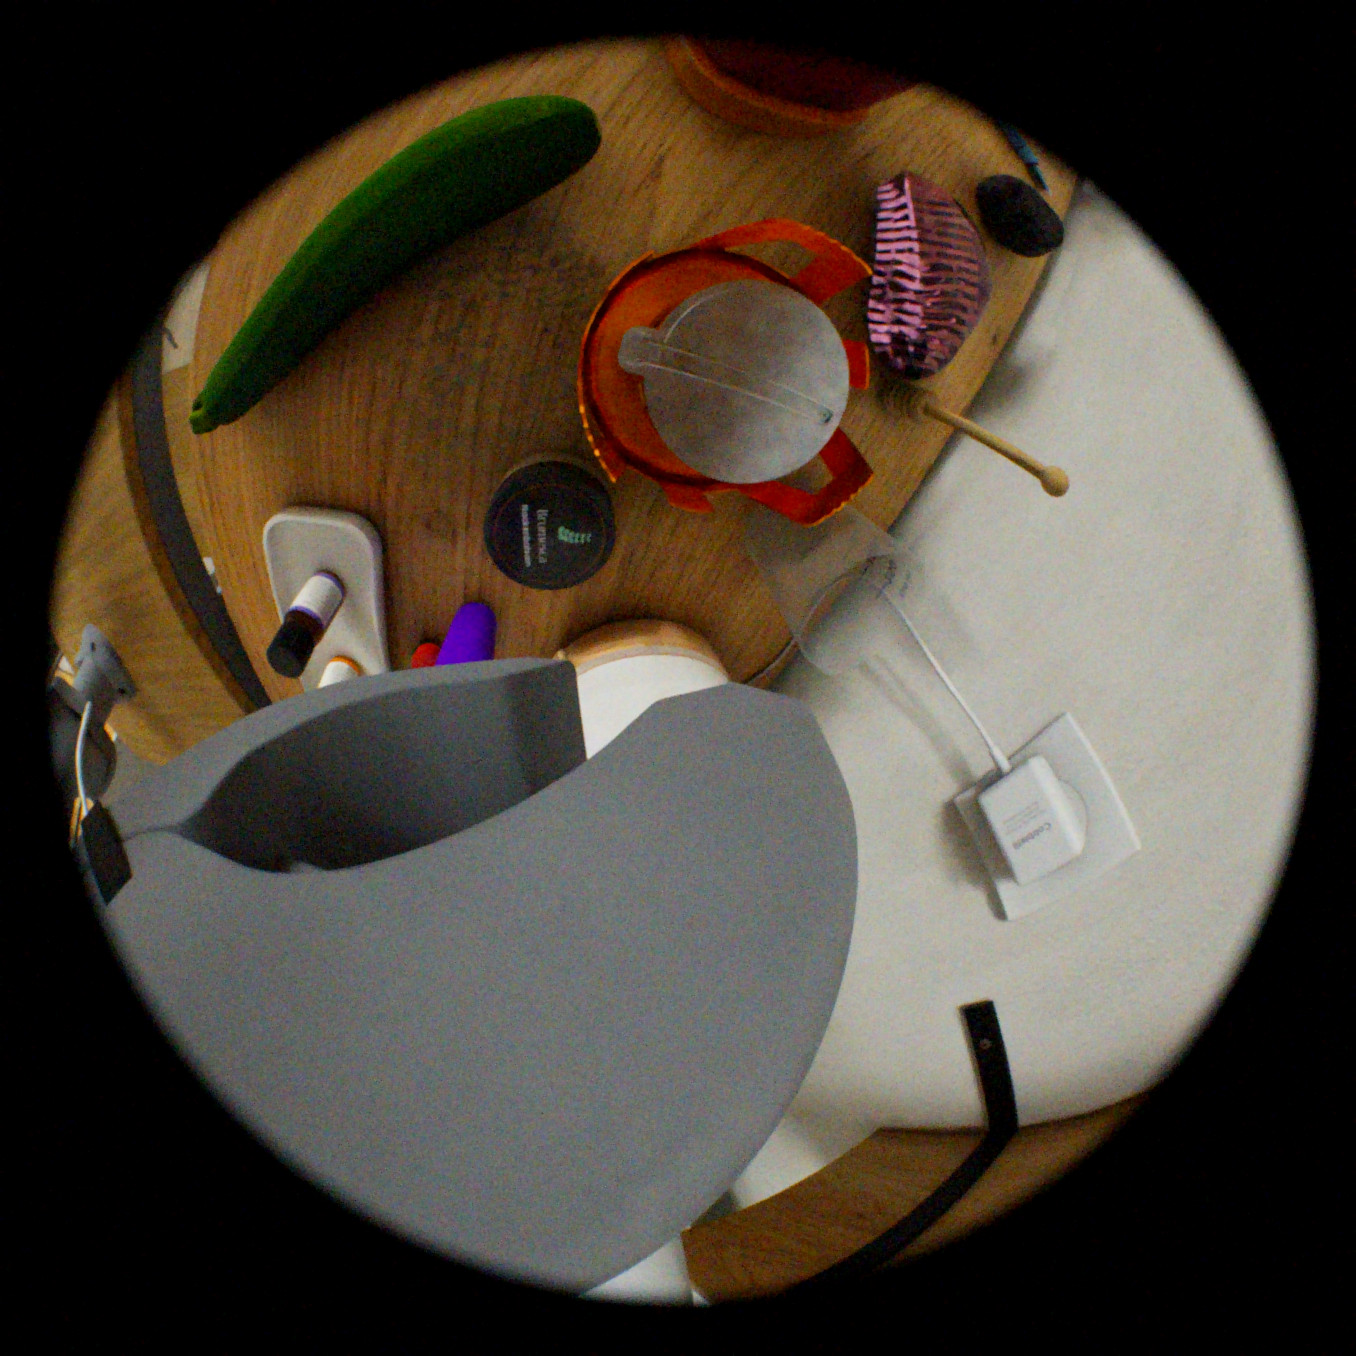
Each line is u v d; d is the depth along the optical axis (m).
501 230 0.065
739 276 0.099
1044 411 0.120
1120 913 0.069
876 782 0.235
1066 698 0.126
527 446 0.142
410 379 0.101
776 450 0.115
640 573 0.210
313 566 0.139
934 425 0.164
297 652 0.115
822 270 0.075
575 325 0.107
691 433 0.106
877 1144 0.096
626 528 0.186
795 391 0.098
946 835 0.179
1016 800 0.121
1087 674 0.116
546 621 0.219
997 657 0.166
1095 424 0.092
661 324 0.079
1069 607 0.126
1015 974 0.108
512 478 0.127
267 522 0.102
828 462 0.137
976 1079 0.088
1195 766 0.052
